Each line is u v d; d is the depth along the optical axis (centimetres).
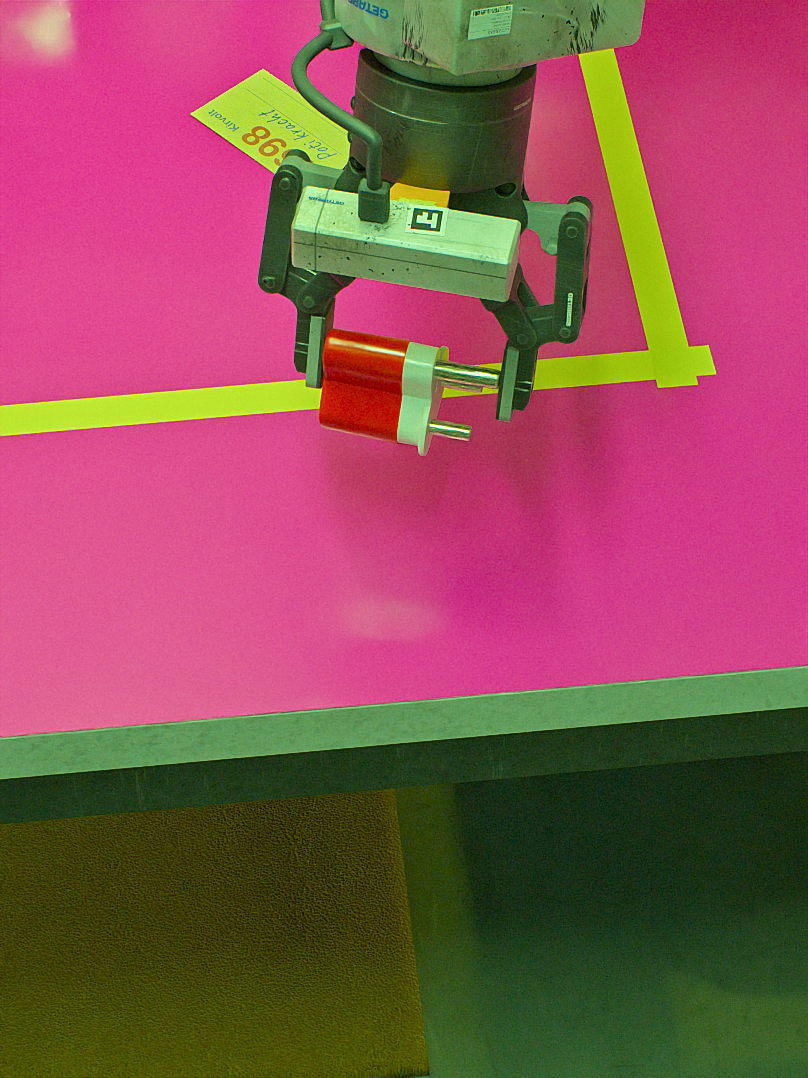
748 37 155.9
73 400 137.0
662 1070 197.5
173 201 146.7
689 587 129.3
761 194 147.3
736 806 212.7
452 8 104.7
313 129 150.4
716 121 151.2
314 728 125.6
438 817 211.9
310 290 119.3
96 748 124.9
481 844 210.3
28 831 209.7
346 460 134.5
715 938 204.8
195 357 139.1
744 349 139.7
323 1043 197.0
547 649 126.9
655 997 201.5
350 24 110.5
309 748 126.8
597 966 203.2
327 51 154.9
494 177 113.6
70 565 130.0
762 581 129.6
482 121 111.7
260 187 147.4
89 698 124.9
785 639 127.3
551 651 126.8
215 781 129.6
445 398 137.3
